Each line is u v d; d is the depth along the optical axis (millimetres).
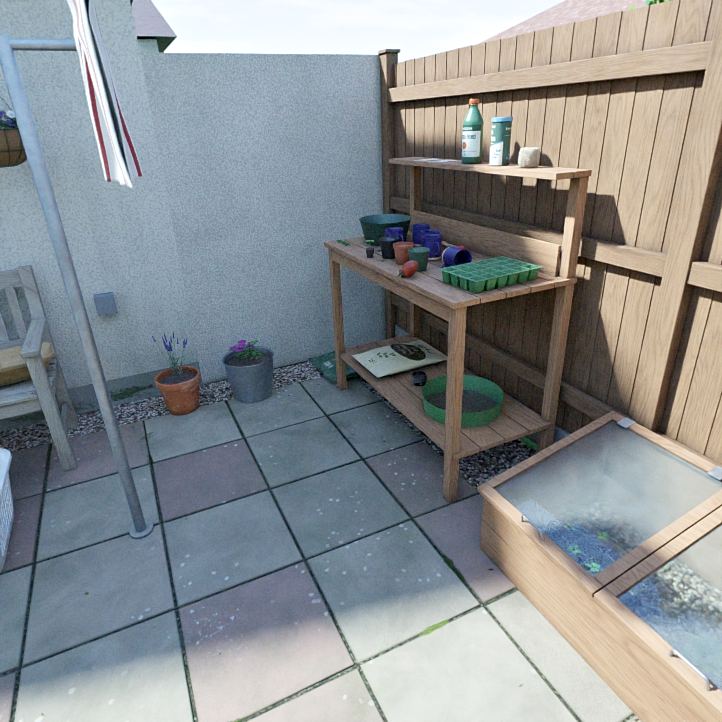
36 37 2298
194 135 2708
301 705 1427
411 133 2923
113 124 924
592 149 1879
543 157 2096
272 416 2847
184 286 2966
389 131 3071
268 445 2592
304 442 2602
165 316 2982
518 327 2453
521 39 2068
